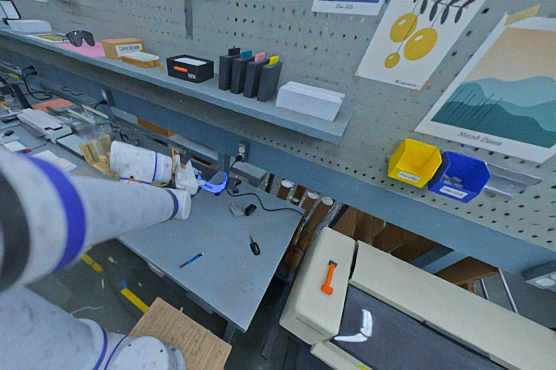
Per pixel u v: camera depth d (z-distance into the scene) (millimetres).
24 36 1085
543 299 1864
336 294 741
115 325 1444
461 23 482
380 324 683
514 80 490
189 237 899
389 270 803
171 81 751
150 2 857
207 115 1055
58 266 194
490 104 531
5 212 130
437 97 576
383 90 629
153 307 858
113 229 280
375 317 698
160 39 937
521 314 1745
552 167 540
